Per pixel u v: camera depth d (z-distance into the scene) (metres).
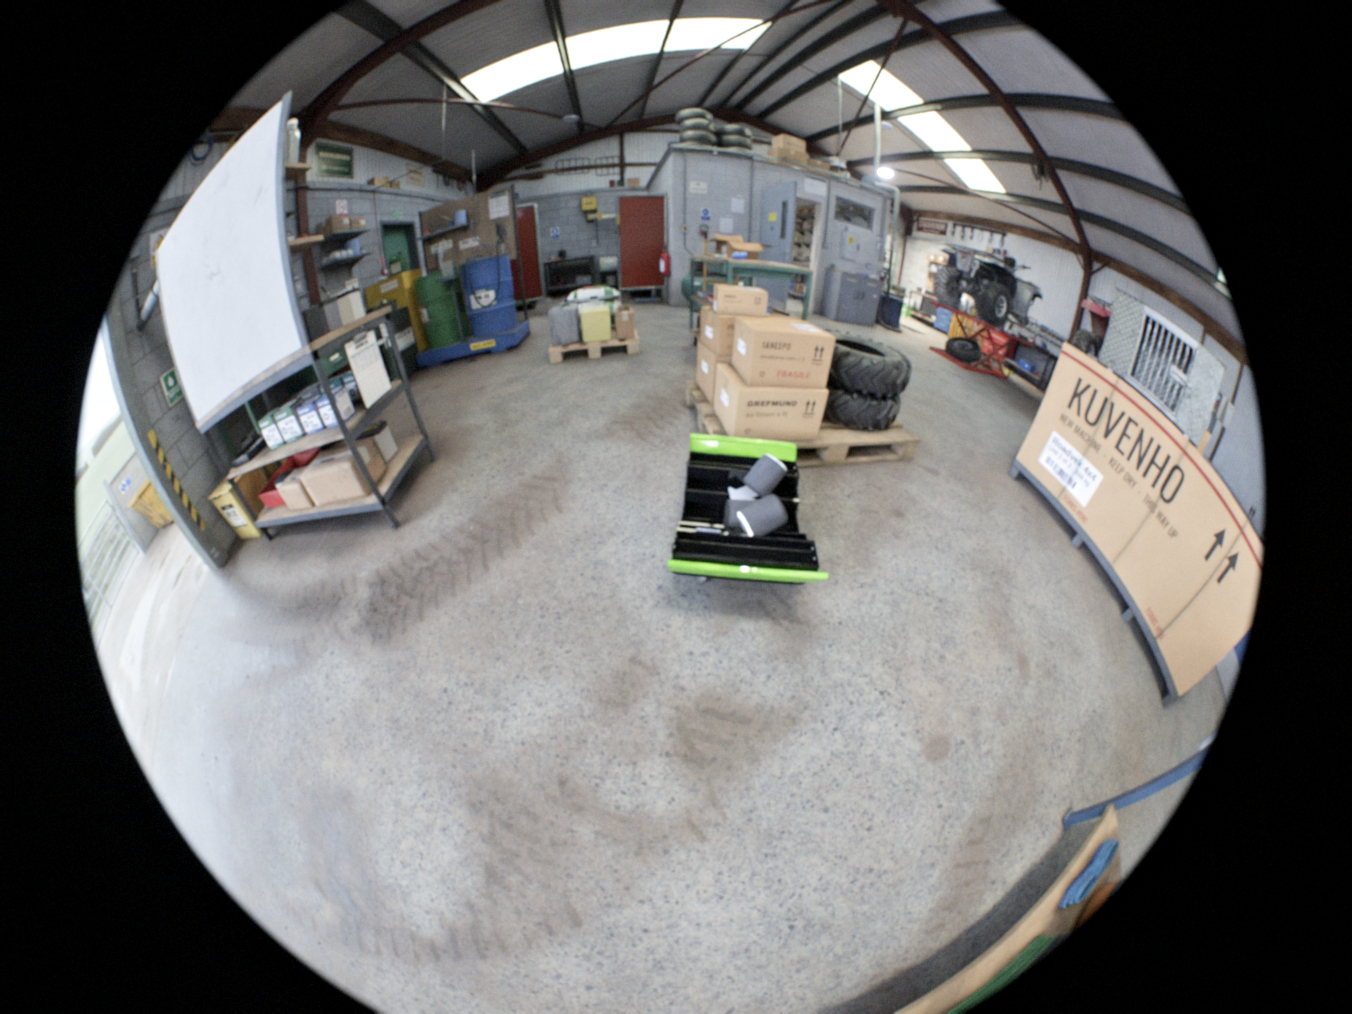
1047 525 1.195
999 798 0.375
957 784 0.471
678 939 0.284
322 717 0.544
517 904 0.317
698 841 0.496
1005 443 1.921
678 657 0.878
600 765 0.642
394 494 1.403
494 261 2.661
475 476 1.505
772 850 0.462
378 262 2.518
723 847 0.481
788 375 1.290
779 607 0.994
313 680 0.627
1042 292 3.384
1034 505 1.333
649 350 2.938
